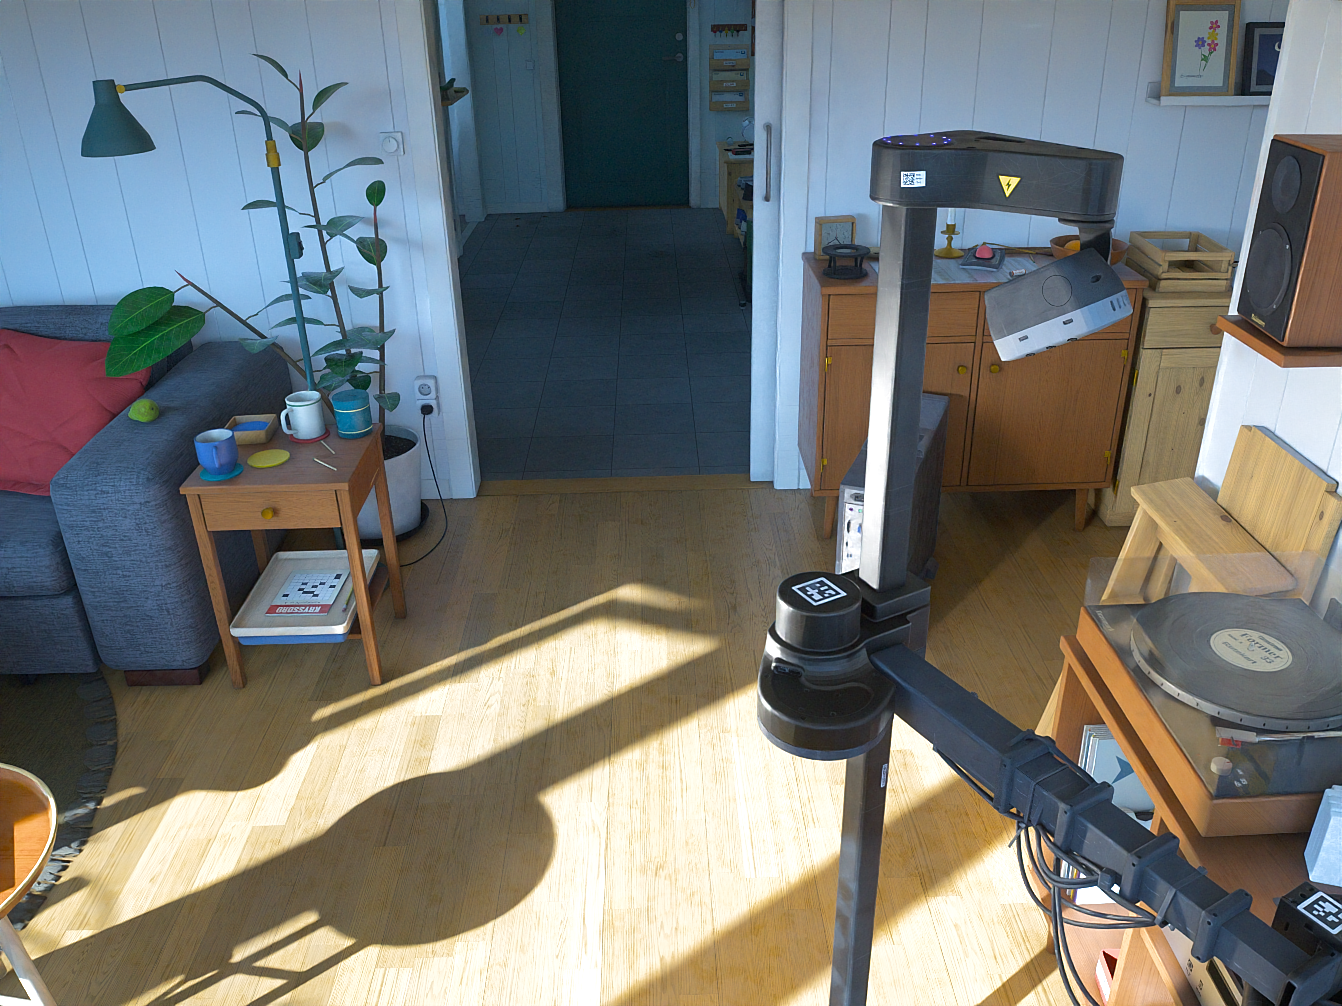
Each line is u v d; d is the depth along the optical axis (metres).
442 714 2.513
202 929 1.951
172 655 2.552
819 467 3.091
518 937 1.926
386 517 2.751
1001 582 2.988
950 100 3.025
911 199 0.924
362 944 1.917
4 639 2.538
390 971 1.863
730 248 6.545
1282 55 1.720
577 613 2.894
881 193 0.937
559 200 7.607
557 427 4.062
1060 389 3.000
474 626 2.847
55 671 2.584
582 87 7.348
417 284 3.227
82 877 2.068
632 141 7.513
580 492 3.550
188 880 2.059
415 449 3.211
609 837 2.146
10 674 2.680
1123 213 3.174
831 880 2.031
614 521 3.367
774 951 1.886
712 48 7.186
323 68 2.953
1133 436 3.080
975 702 1.012
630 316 5.321
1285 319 1.290
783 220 3.157
